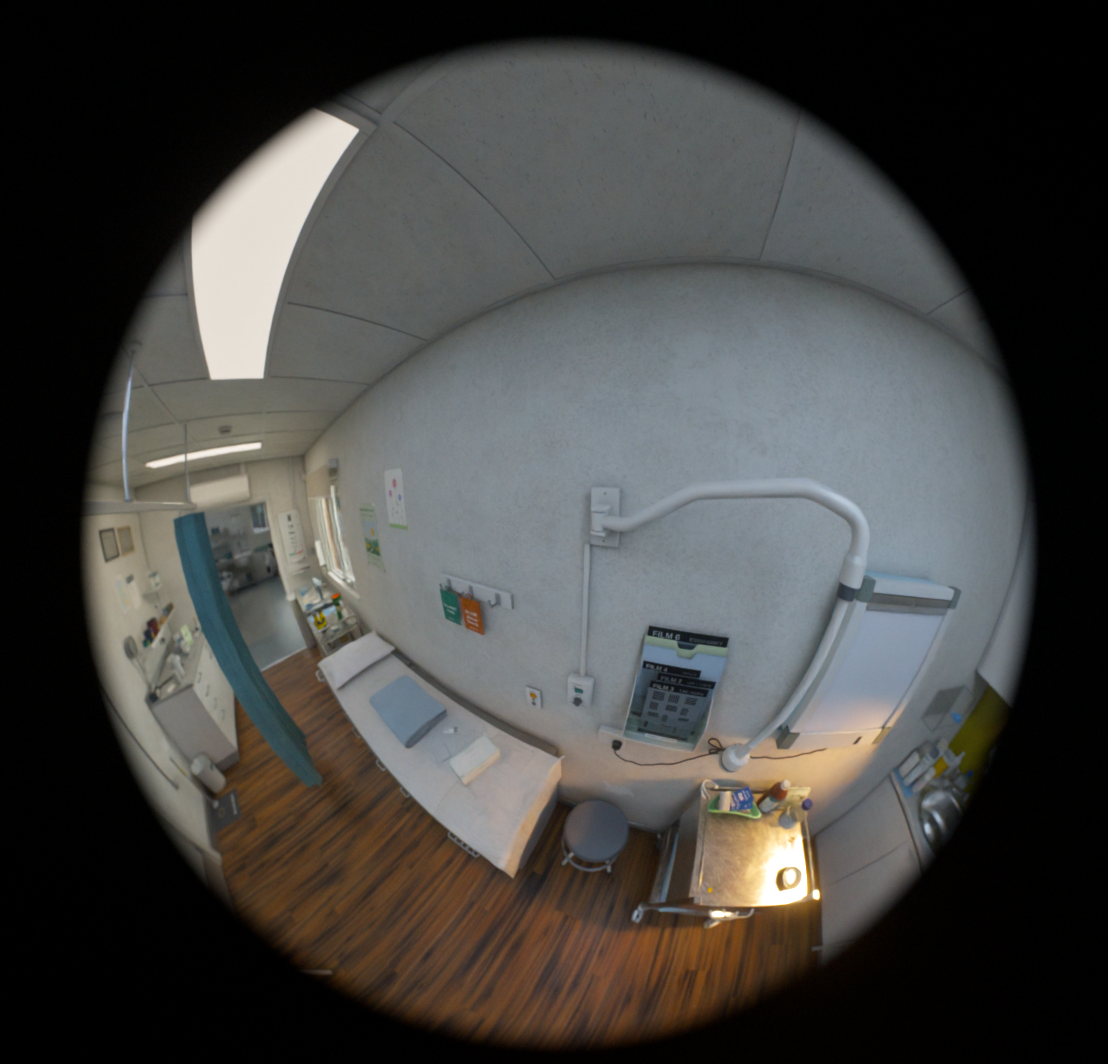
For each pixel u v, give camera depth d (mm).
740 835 416
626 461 580
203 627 383
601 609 711
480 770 772
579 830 749
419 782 691
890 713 222
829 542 384
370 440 1097
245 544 3516
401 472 998
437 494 910
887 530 283
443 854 753
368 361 755
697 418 479
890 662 239
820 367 296
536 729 1031
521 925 411
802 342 299
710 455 488
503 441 719
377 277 337
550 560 747
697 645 587
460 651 1119
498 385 678
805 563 426
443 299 518
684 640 607
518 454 707
